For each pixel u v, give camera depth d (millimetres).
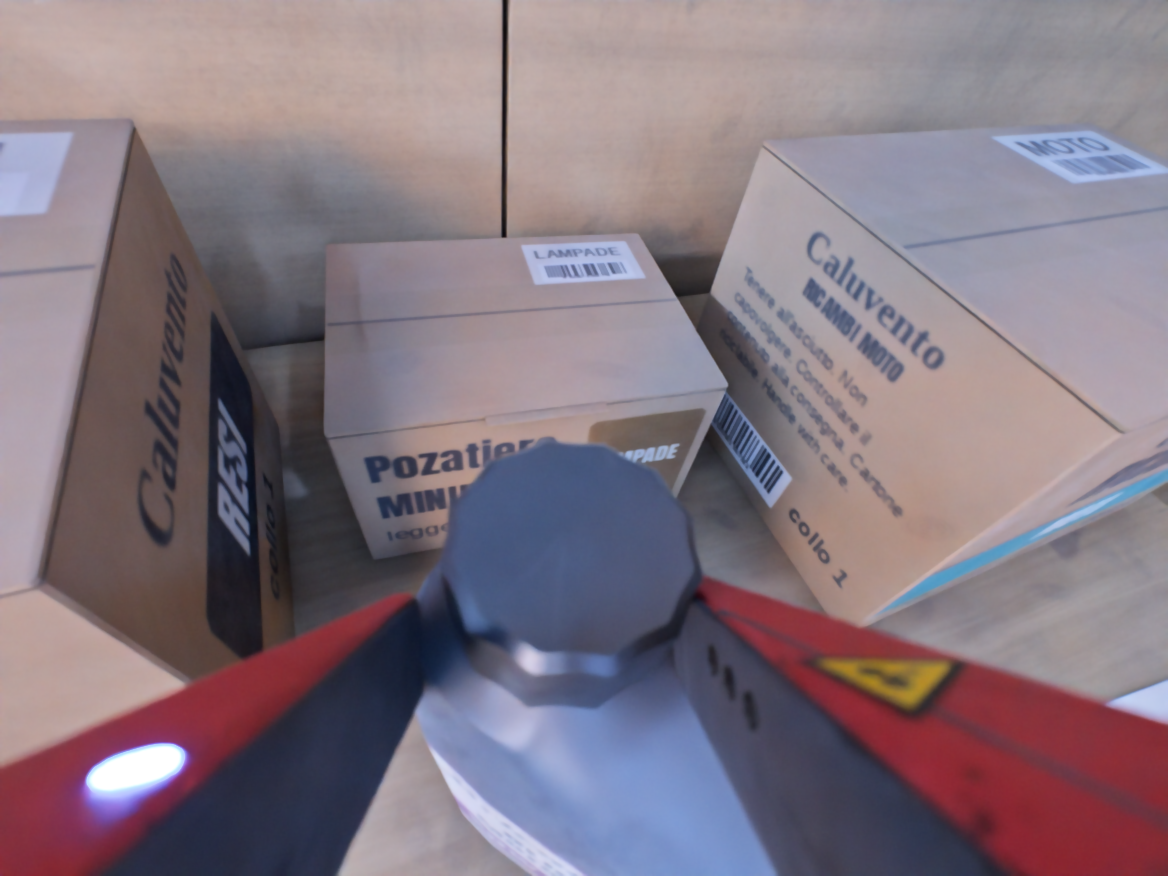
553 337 297
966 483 240
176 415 202
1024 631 355
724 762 75
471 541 84
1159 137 630
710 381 290
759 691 59
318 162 356
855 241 263
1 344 145
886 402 268
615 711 97
